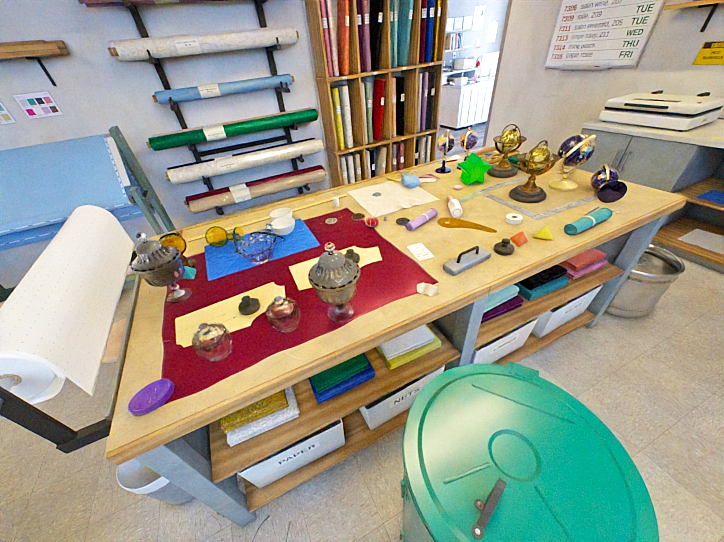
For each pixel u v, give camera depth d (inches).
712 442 54.05
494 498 20.51
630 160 94.45
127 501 55.31
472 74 292.17
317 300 41.15
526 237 47.02
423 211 59.17
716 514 46.58
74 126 92.69
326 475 55.38
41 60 82.95
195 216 122.19
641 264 73.79
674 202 52.65
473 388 28.40
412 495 23.06
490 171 69.79
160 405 30.41
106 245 44.84
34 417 26.34
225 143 112.51
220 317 40.20
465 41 284.40
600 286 67.35
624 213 51.37
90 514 54.32
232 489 45.10
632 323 75.88
